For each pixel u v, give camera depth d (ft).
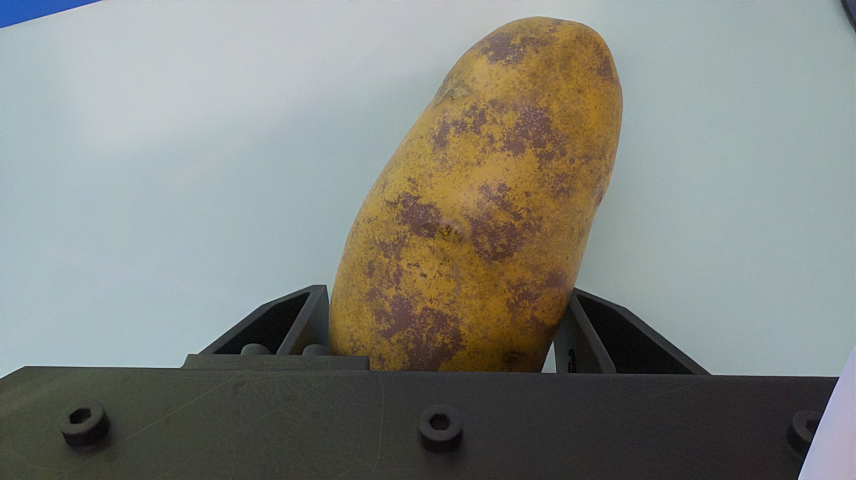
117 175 0.519
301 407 0.243
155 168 0.516
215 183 0.514
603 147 0.401
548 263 0.400
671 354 0.399
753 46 0.473
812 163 0.481
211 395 0.248
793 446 0.223
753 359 0.502
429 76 0.492
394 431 0.234
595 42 0.407
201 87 0.505
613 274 0.501
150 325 0.533
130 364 0.539
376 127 0.500
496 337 0.401
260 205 0.514
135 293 0.530
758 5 0.469
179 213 0.519
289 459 0.226
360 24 0.491
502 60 0.399
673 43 0.477
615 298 0.503
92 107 0.513
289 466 0.223
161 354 0.536
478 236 0.387
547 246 0.397
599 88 0.398
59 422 0.230
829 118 0.476
